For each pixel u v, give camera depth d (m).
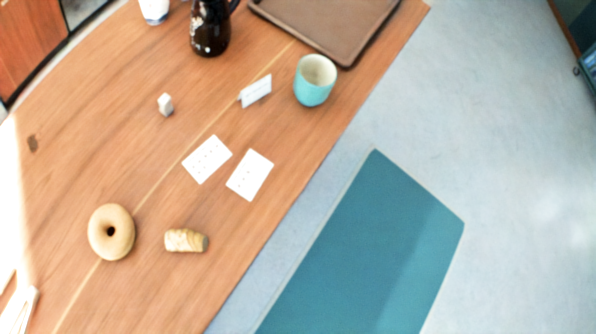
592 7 2.799
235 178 0.664
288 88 0.768
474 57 2.460
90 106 0.638
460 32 2.538
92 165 0.598
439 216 1.838
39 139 0.579
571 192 2.267
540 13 3.348
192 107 0.696
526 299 1.803
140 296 0.544
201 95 0.711
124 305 0.530
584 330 1.846
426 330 1.596
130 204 0.595
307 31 0.843
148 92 0.683
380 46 0.892
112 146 0.623
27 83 1.496
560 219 2.120
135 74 0.691
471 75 2.359
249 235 0.634
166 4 0.716
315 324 1.488
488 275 1.793
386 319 1.569
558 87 2.769
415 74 2.188
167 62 0.720
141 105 0.669
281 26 0.811
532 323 1.755
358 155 1.850
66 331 0.477
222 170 0.665
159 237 0.590
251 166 0.681
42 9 1.252
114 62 0.688
